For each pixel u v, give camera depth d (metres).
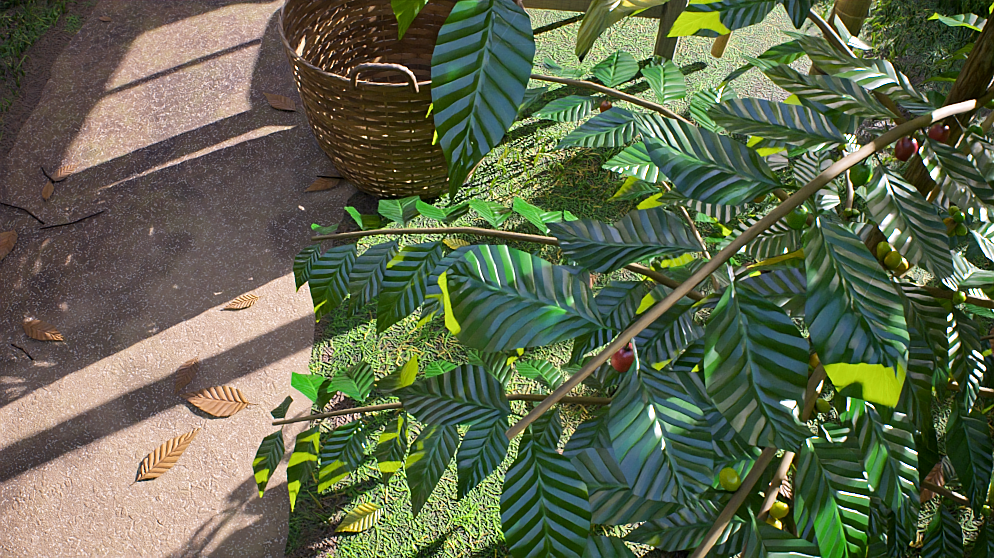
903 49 2.119
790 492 1.267
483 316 0.392
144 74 1.917
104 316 1.444
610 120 0.762
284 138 1.772
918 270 1.596
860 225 0.829
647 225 0.409
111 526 1.187
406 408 0.402
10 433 1.276
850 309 0.361
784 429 0.350
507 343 0.381
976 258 1.626
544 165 1.745
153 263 1.530
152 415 1.318
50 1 2.148
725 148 0.421
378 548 1.194
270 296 1.490
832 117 0.601
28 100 1.851
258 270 1.528
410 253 0.868
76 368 1.368
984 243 0.783
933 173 0.415
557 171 1.735
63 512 1.194
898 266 0.576
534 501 0.353
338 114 1.433
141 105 1.838
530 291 0.392
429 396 0.400
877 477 0.469
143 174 1.688
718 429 0.475
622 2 0.296
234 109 1.833
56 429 1.288
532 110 1.865
